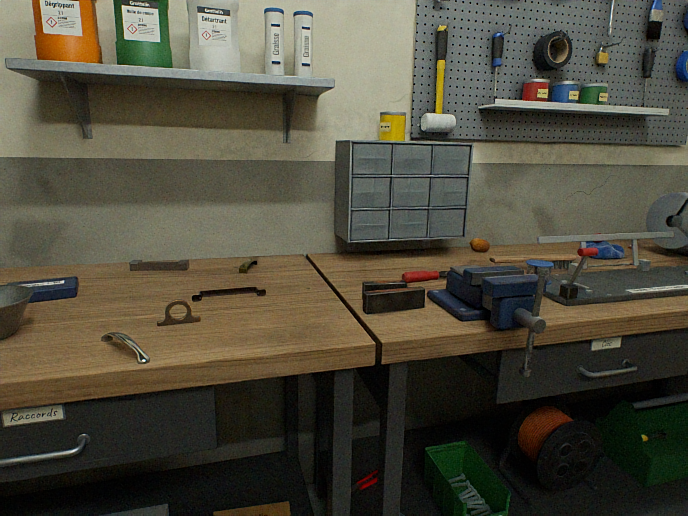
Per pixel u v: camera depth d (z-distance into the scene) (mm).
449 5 1384
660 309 992
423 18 1371
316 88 1187
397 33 1383
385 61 1392
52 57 1033
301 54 1211
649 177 1785
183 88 1242
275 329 841
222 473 1435
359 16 1340
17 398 646
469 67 1447
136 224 1298
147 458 757
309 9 1297
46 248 1247
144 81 1120
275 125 1343
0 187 1185
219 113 1293
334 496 876
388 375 852
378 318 906
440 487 1295
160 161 1278
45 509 1280
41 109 1171
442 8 1380
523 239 1684
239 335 811
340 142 1349
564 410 1455
